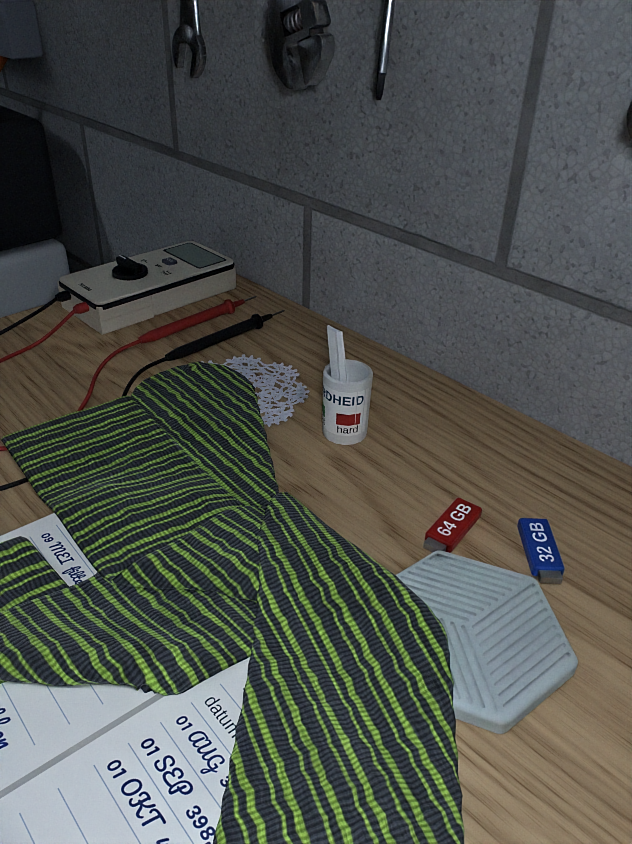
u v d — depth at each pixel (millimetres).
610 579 406
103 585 375
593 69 415
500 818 295
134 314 644
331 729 312
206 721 317
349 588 367
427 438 514
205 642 341
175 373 569
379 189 566
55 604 358
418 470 484
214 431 506
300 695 325
